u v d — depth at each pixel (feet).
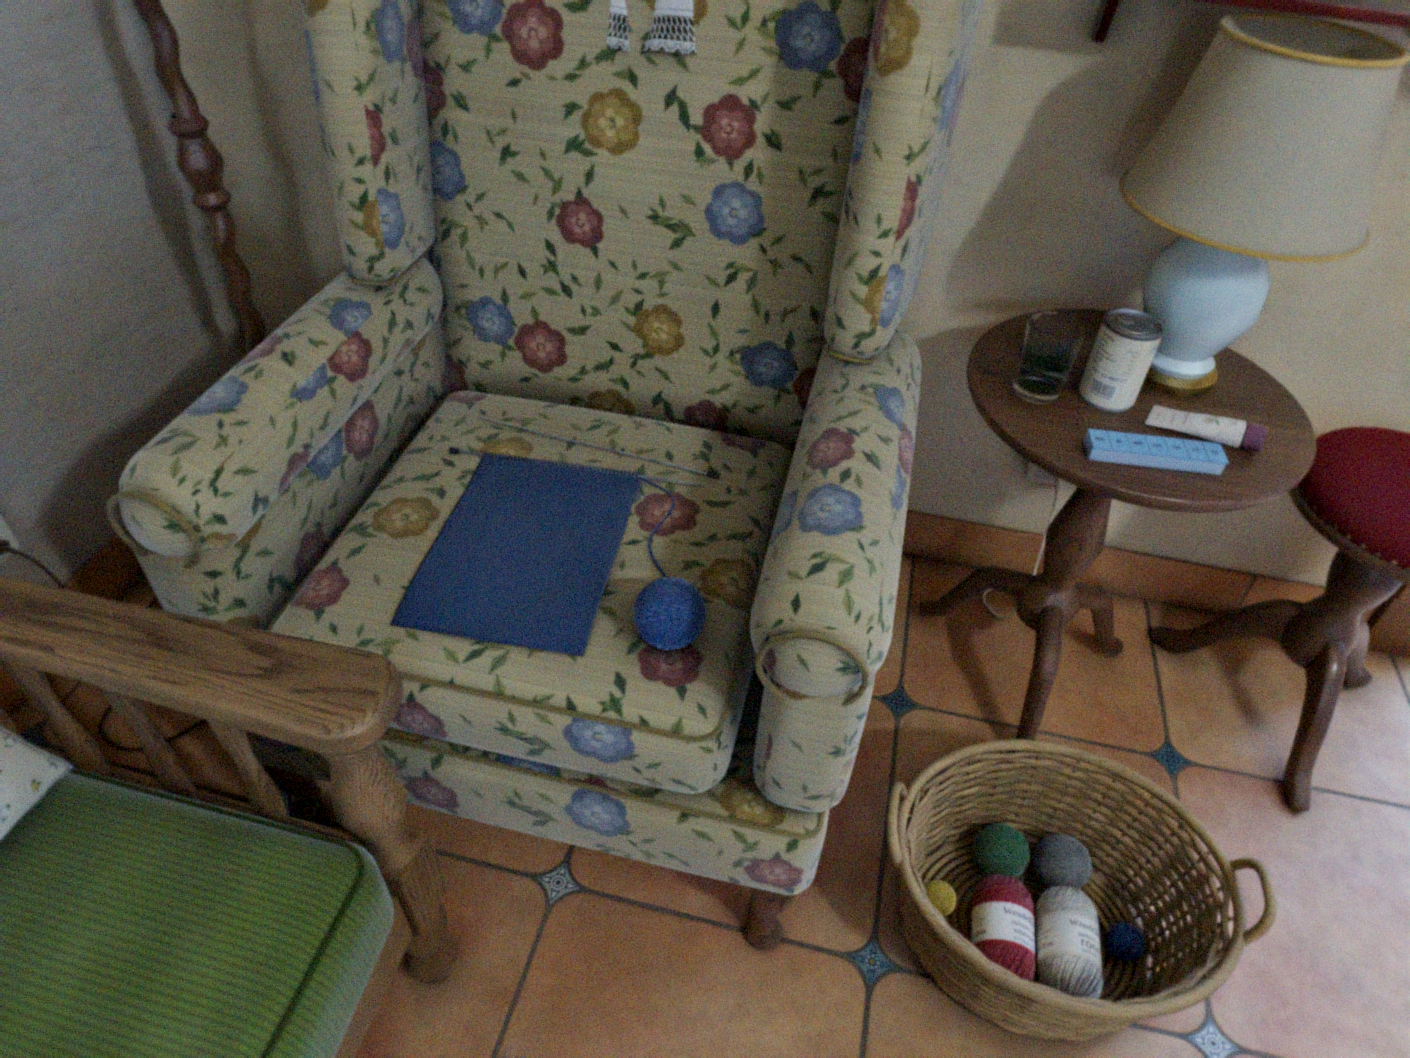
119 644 2.734
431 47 3.856
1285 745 5.018
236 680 2.656
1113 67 3.950
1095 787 4.173
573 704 3.173
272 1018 2.518
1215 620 5.218
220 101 5.059
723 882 4.323
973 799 4.317
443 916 3.685
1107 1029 3.673
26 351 4.546
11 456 4.574
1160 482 3.536
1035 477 5.273
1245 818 4.672
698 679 3.223
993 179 4.380
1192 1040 3.864
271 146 5.172
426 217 4.181
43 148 4.416
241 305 4.874
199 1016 2.468
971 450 5.407
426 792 3.630
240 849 2.826
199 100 5.085
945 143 3.453
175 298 5.473
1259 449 3.642
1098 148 4.178
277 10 4.647
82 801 2.919
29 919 2.616
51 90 4.394
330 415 3.635
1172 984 3.668
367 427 4.065
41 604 2.836
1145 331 3.703
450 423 4.246
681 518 3.808
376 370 3.911
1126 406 3.873
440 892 3.584
